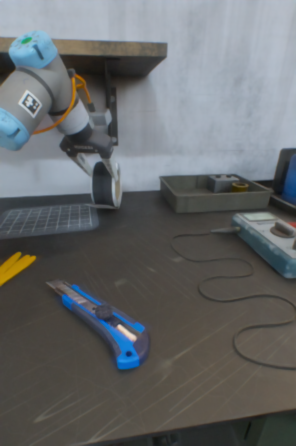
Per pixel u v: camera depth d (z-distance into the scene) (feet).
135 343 0.810
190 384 0.728
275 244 1.261
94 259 1.366
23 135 1.028
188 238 1.589
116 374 0.758
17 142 1.018
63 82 1.163
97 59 1.524
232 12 2.066
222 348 0.840
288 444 0.998
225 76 2.269
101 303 0.984
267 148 2.628
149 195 2.425
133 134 2.383
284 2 2.084
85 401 0.687
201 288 1.133
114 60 1.508
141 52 1.444
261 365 0.782
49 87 1.094
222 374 0.756
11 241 1.562
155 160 2.522
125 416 0.652
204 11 2.037
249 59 2.235
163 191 2.381
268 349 0.835
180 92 2.277
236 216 1.636
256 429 0.958
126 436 0.613
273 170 2.750
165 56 1.469
